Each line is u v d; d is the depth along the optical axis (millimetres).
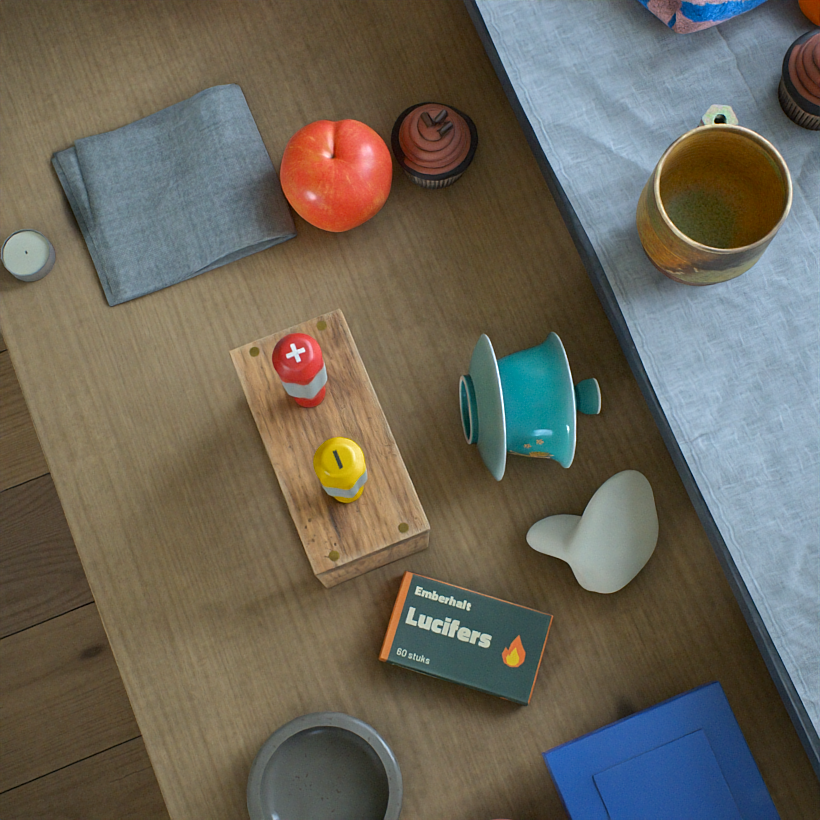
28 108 1015
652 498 907
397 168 1004
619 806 837
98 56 1025
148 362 970
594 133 889
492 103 1016
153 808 1674
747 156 828
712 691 854
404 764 906
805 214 876
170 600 931
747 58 898
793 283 866
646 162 885
